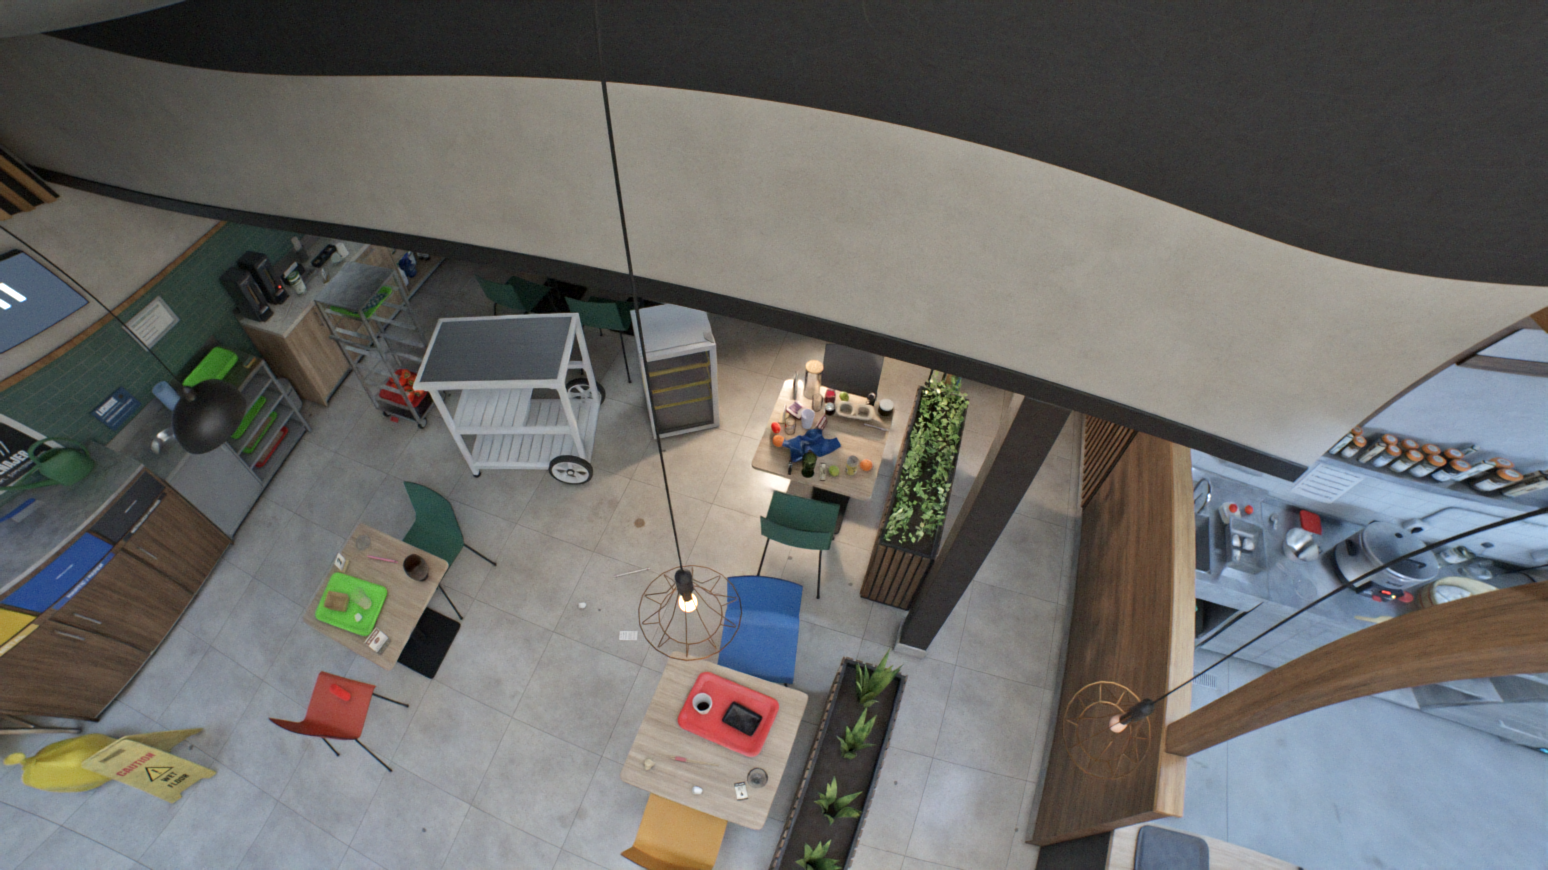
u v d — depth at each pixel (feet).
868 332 7.135
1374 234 4.190
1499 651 3.925
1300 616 10.603
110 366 12.158
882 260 6.375
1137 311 5.668
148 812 11.049
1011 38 4.246
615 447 16.301
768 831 11.399
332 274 15.987
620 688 13.002
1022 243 5.642
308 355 15.895
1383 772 11.262
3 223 10.271
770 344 18.154
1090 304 5.837
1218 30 3.633
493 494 15.568
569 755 12.204
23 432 11.109
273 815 11.092
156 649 12.996
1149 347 5.910
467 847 11.054
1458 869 10.451
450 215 7.826
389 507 15.356
